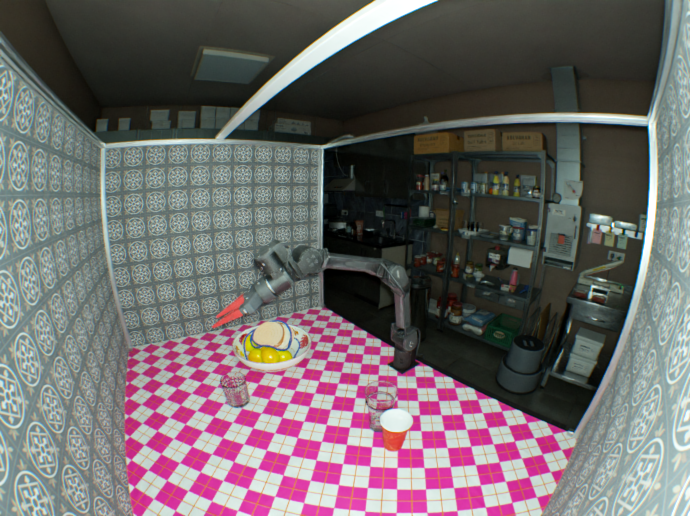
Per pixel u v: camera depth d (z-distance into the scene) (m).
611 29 0.860
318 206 1.398
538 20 1.118
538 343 1.879
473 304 3.114
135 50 1.303
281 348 0.906
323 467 0.528
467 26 1.427
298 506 0.408
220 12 1.195
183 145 0.923
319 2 1.260
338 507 0.415
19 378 0.138
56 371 0.250
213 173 1.035
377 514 0.399
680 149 0.183
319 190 1.373
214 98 2.889
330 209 4.790
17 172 0.181
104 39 0.975
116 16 0.812
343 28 0.296
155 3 0.873
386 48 1.927
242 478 0.458
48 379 0.215
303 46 1.874
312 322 1.323
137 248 0.877
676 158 0.205
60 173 0.356
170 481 0.386
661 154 0.295
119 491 0.266
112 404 0.473
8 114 0.122
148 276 0.924
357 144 3.871
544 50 1.464
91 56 1.085
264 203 1.216
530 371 1.805
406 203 3.743
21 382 0.139
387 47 1.908
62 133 0.334
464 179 3.005
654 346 0.215
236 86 2.617
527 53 1.594
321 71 2.435
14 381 0.124
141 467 0.390
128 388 0.652
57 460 0.140
